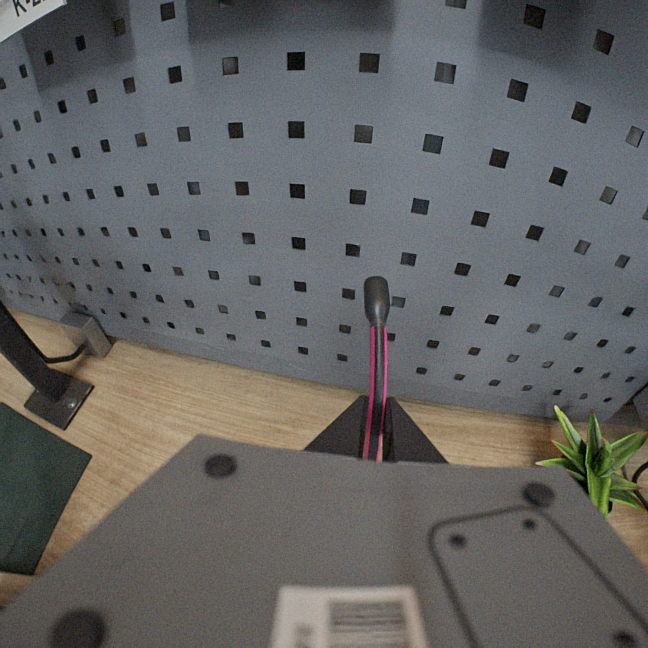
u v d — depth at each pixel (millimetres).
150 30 103
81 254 245
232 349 304
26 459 230
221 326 280
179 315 282
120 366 337
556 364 227
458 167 141
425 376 273
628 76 77
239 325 273
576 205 134
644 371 205
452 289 199
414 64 108
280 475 52
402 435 97
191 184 232
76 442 259
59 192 192
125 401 303
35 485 214
